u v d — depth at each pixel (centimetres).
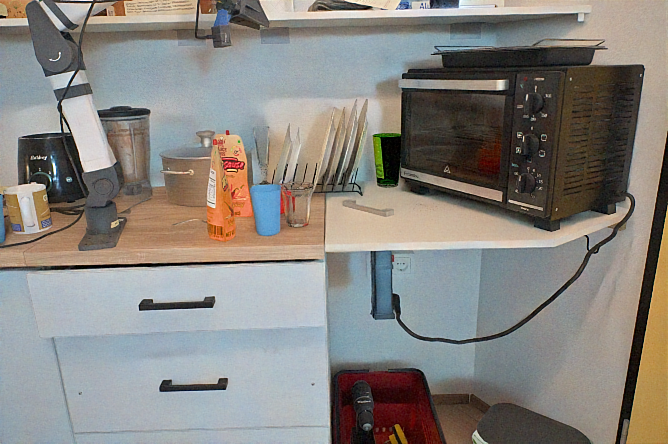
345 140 146.5
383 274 118.8
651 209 115.4
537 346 150.0
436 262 163.6
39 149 131.1
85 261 100.7
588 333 134.7
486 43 144.3
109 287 101.4
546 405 150.9
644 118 113.3
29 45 142.8
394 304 119.5
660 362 117.2
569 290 137.4
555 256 139.3
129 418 116.0
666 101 108.9
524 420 134.4
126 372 112.5
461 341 115.2
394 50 144.5
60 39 93.6
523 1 134.3
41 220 112.1
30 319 108.4
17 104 147.4
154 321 103.9
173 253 100.4
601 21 117.7
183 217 121.0
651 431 121.9
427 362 174.3
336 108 149.0
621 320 126.1
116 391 113.9
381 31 142.9
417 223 112.1
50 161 132.1
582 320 135.6
